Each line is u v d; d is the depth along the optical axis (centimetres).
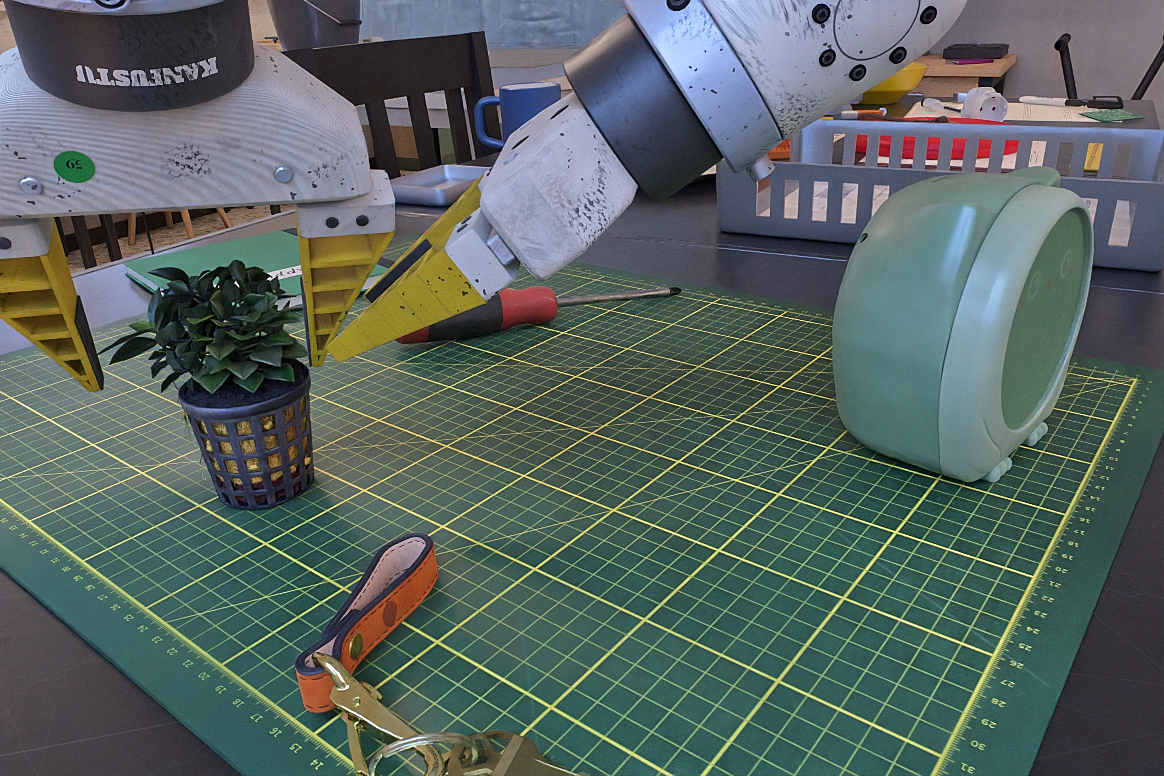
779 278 65.4
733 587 31.6
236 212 452.7
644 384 48.2
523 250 28.3
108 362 54.3
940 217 33.8
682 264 69.7
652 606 30.8
